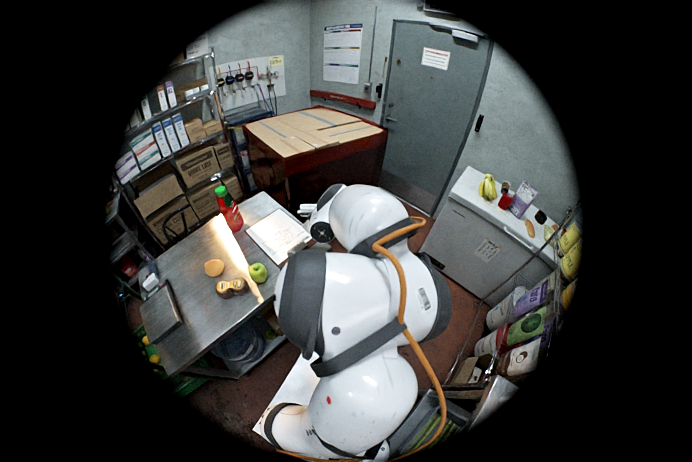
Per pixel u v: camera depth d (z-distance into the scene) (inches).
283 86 83.25
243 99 72.67
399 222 8.63
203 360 36.47
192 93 44.41
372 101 75.88
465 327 54.08
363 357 5.79
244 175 82.62
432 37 43.93
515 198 42.61
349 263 7.51
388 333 6.14
